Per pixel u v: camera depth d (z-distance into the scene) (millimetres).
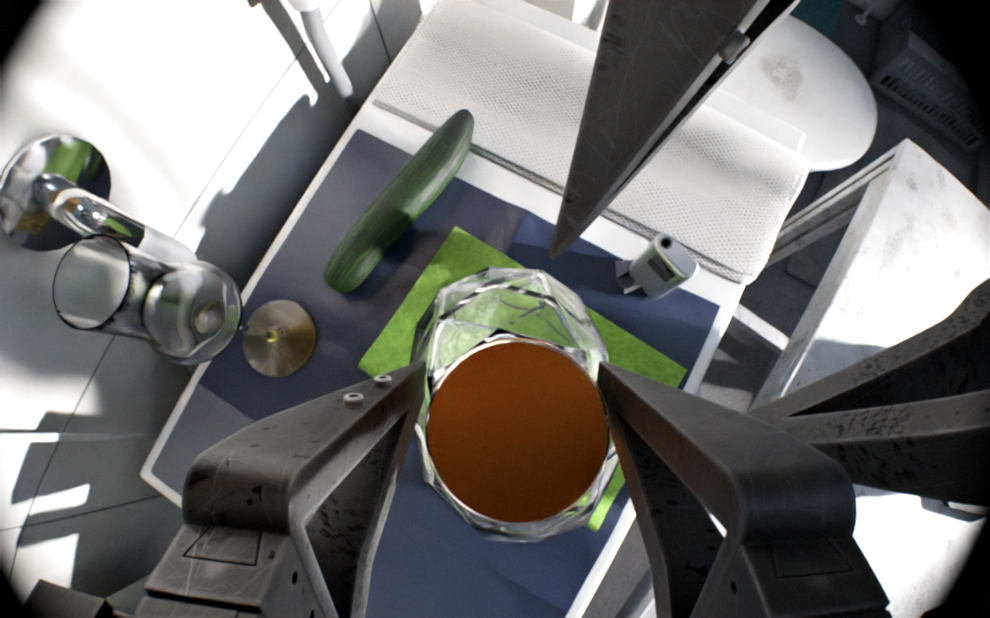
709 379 1218
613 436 129
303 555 74
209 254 436
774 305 1243
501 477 122
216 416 405
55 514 382
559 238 104
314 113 475
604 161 84
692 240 414
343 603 96
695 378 393
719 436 83
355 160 442
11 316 272
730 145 406
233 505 71
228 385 409
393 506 385
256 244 496
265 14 351
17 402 302
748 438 81
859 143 836
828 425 86
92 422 387
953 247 459
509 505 121
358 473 115
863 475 80
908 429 71
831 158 834
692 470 82
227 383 410
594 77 75
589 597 367
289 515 70
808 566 62
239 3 323
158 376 447
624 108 75
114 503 463
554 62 443
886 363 89
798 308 1238
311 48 420
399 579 375
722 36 59
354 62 490
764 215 414
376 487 112
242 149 408
